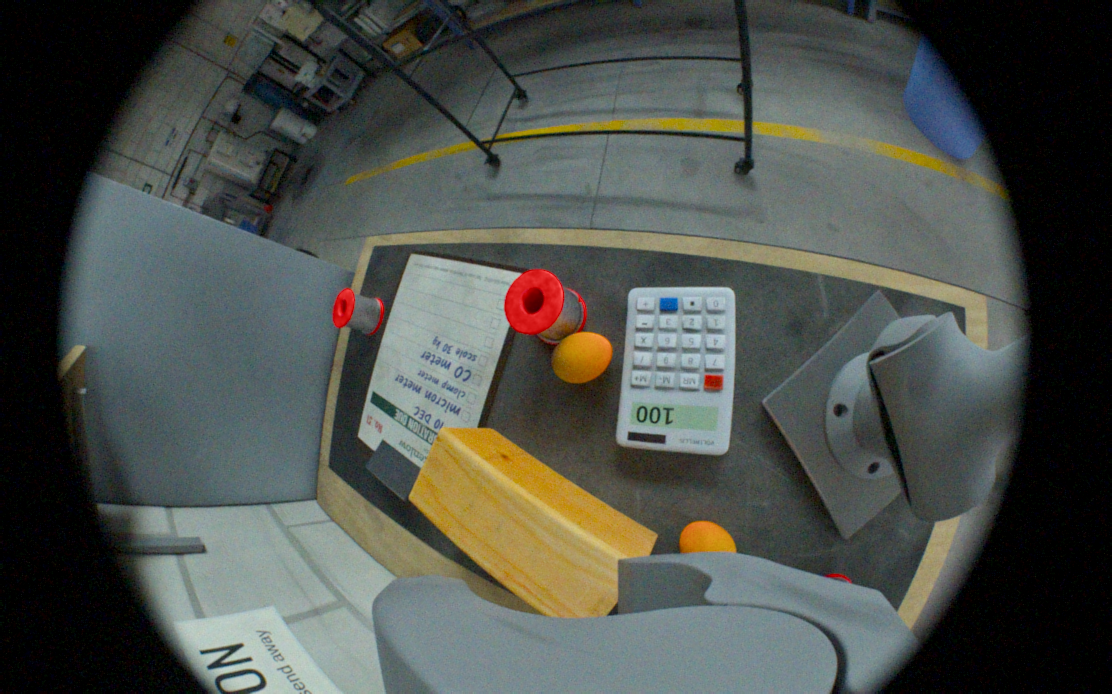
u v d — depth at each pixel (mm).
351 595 340
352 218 2329
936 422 96
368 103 2837
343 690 185
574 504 276
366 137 2595
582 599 216
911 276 207
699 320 289
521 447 362
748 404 271
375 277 534
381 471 425
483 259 431
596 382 339
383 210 2129
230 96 2747
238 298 398
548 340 362
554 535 238
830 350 231
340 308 475
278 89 3301
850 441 196
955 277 660
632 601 94
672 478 289
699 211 1199
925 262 740
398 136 2295
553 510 247
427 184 1953
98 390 192
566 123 1561
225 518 354
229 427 397
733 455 269
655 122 1341
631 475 307
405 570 411
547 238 396
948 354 94
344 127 2983
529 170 1602
